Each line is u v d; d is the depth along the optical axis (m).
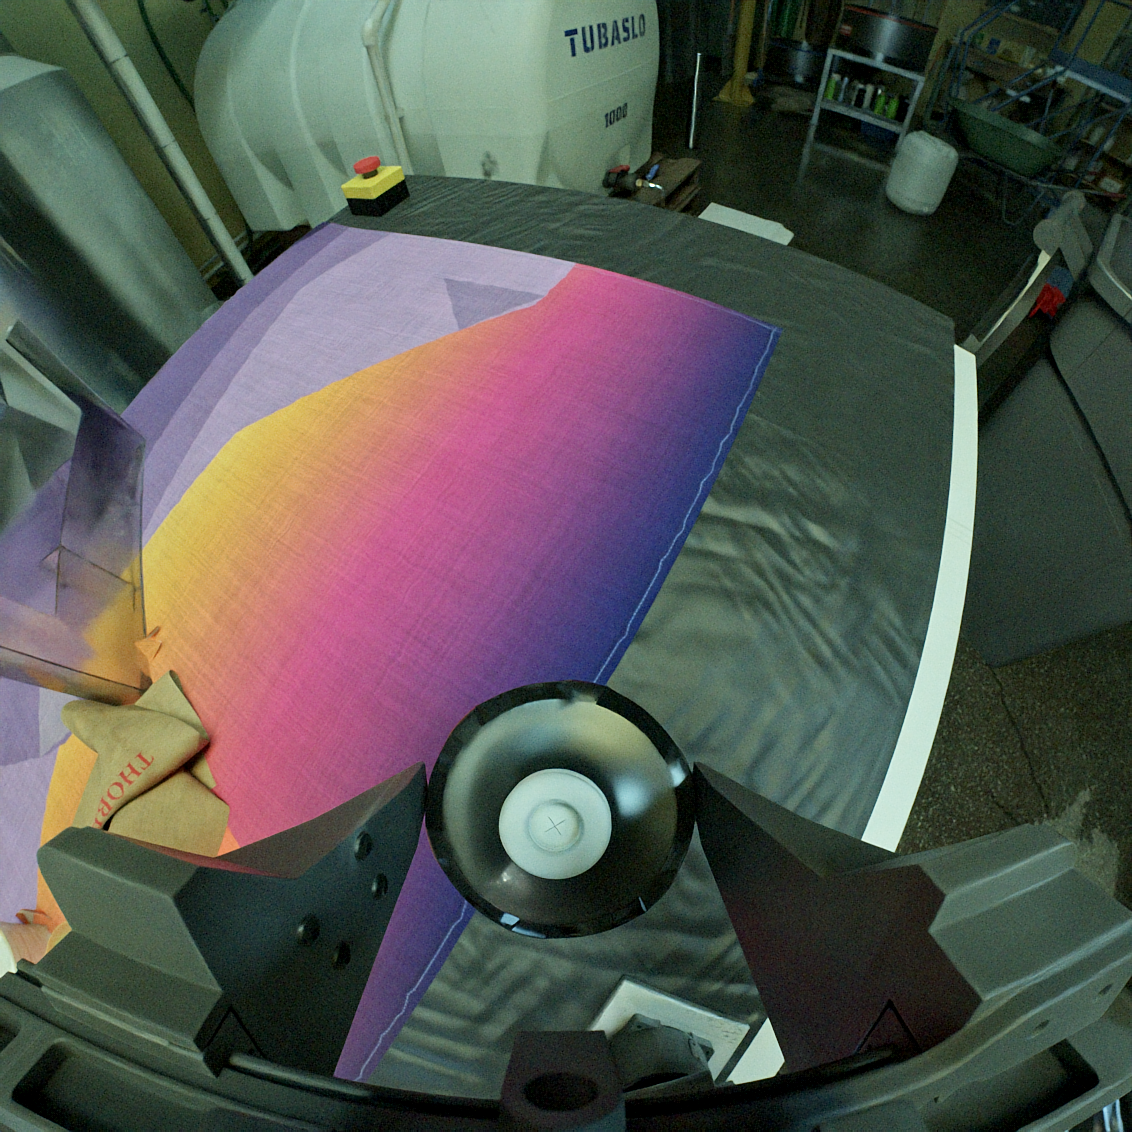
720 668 0.294
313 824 0.073
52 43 0.699
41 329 0.471
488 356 0.417
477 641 0.310
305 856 0.062
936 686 0.276
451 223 0.539
